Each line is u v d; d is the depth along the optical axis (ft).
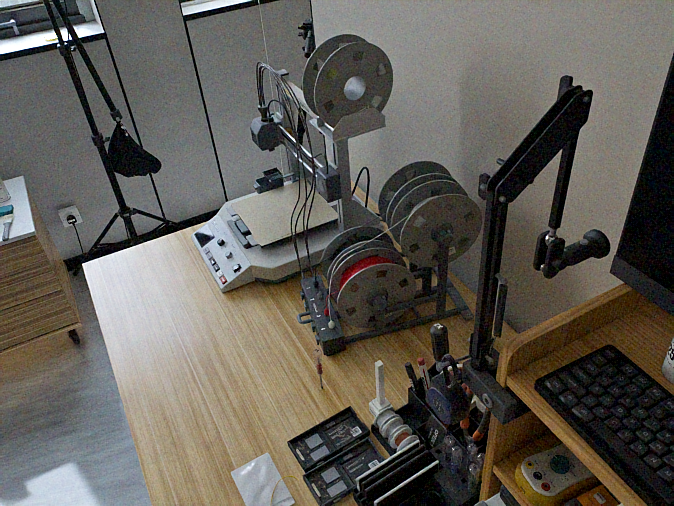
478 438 3.695
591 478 2.920
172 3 8.388
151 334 5.048
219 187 10.322
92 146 8.922
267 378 4.584
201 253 5.732
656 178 2.456
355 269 4.589
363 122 4.487
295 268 5.390
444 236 4.319
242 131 9.956
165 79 8.900
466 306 4.943
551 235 2.523
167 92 9.017
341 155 4.955
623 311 2.882
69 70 7.444
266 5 9.024
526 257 4.475
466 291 5.178
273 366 4.673
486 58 4.096
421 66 4.843
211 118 9.572
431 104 4.905
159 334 5.041
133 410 4.443
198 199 10.253
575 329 2.748
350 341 4.766
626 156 3.333
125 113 8.890
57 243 9.481
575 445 2.385
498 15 3.849
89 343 8.466
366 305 4.669
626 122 3.255
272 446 4.114
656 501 2.138
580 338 2.812
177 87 9.048
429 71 4.765
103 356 8.250
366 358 4.667
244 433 4.213
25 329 7.756
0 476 6.912
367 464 3.920
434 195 4.472
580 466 2.952
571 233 3.946
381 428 3.994
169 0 8.349
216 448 4.135
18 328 7.701
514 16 3.726
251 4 8.884
